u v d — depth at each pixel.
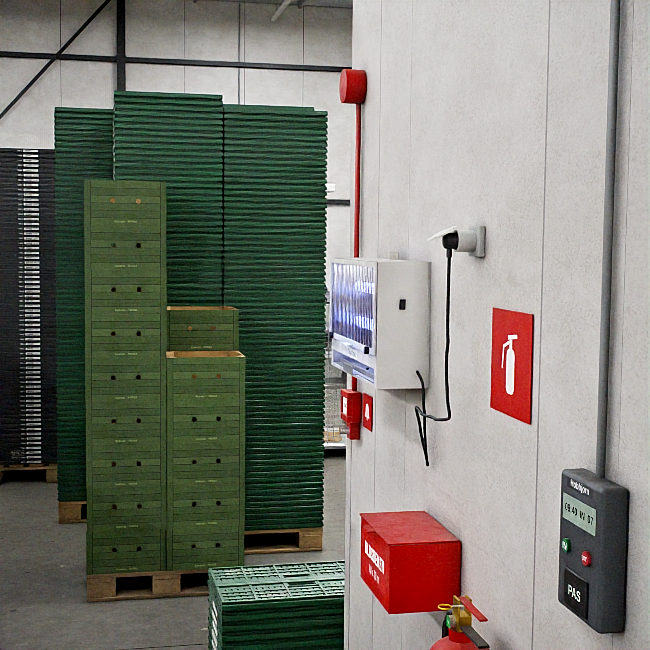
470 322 2.258
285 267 6.185
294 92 19.185
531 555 1.944
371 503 3.097
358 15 3.219
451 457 2.385
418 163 2.621
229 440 5.511
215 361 5.463
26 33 18.164
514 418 2.020
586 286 1.717
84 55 18.301
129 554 5.454
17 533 6.675
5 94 18.173
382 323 2.509
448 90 2.392
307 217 6.189
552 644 1.855
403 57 2.745
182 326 5.713
